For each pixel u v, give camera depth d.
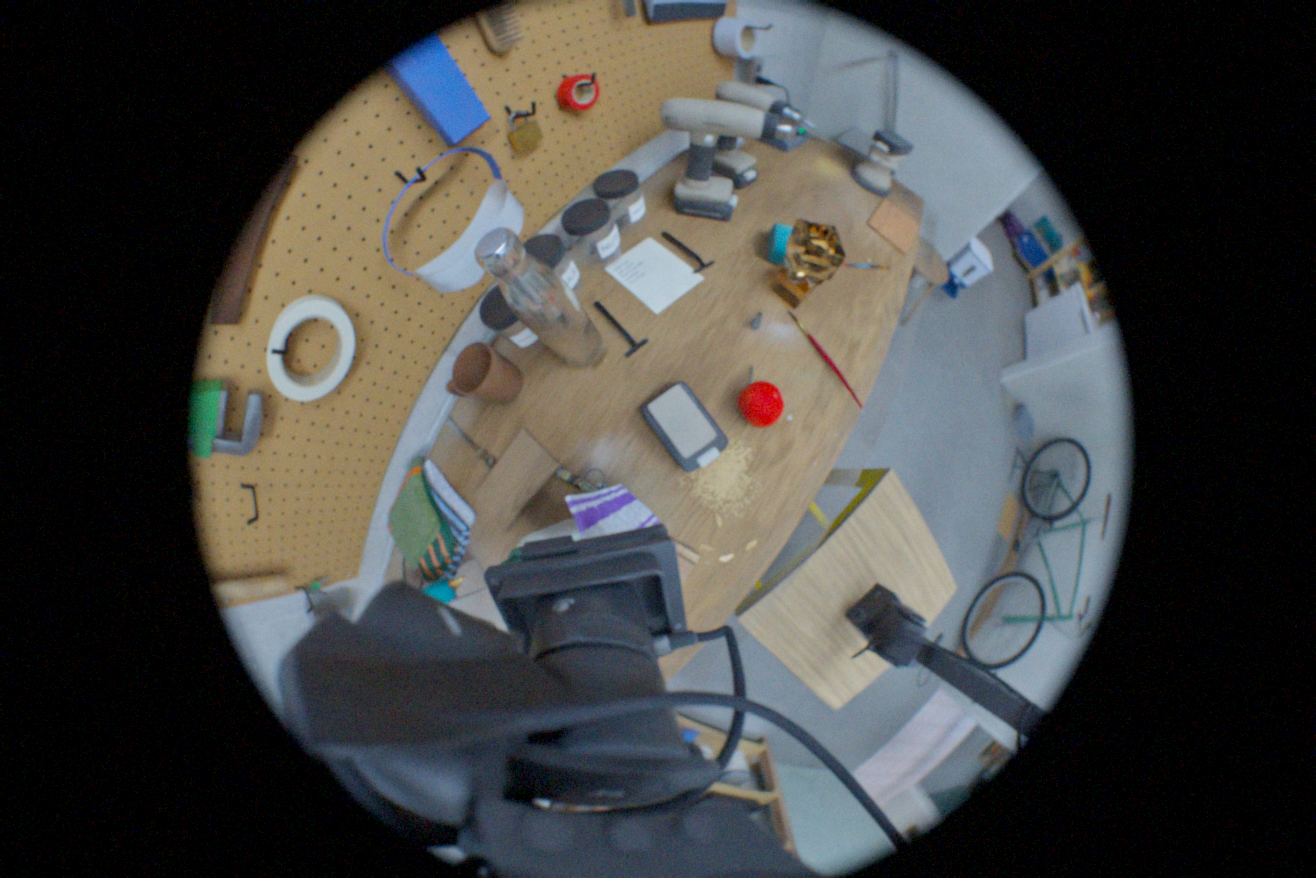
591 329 0.368
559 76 0.157
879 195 0.430
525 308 0.255
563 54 0.124
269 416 0.127
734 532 0.406
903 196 0.429
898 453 1.228
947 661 0.198
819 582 0.471
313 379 0.166
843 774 0.054
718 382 0.426
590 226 0.347
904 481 1.212
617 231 0.407
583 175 0.348
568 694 0.055
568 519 0.417
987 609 0.983
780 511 0.403
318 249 0.107
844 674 0.441
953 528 1.147
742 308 0.433
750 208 0.451
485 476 0.445
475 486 0.445
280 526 0.163
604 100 0.237
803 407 0.412
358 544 0.339
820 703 1.125
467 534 0.415
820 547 0.478
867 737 1.031
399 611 0.051
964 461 1.173
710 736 1.054
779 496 0.405
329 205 0.087
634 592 0.144
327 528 0.260
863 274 0.421
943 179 0.548
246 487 0.099
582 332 0.346
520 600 0.135
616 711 0.055
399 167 0.126
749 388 0.364
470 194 0.230
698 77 0.278
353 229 0.132
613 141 0.326
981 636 0.943
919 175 0.636
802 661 0.456
